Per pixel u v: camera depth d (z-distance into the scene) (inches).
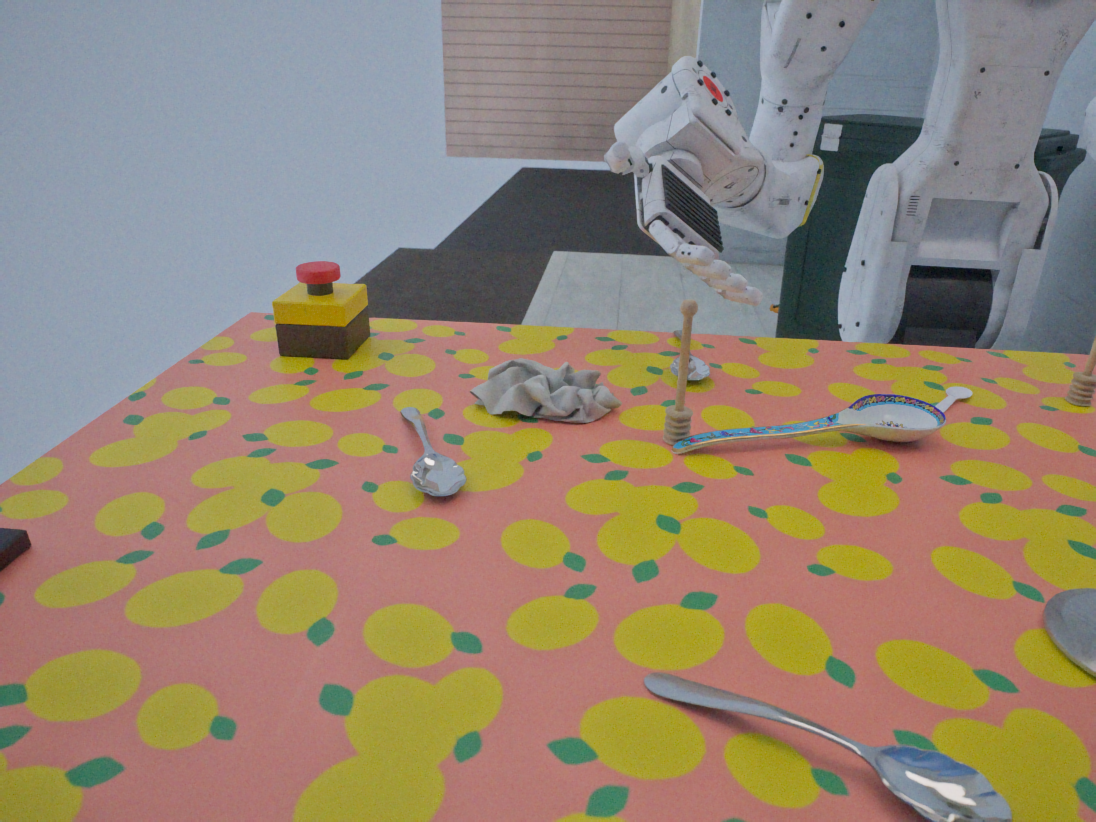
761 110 39.11
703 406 24.45
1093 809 11.29
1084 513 19.03
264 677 13.43
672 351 28.99
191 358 27.24
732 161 28.95
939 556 17.23
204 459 20.55
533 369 25.06
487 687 13.37
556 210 225.27
